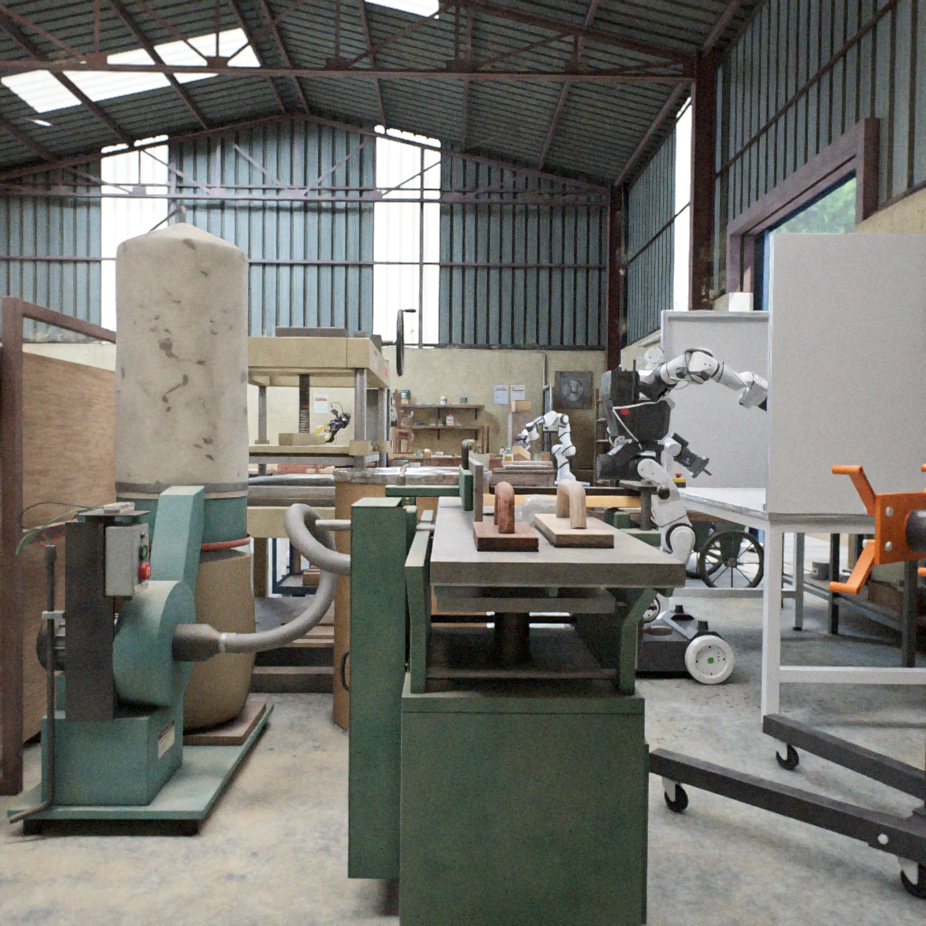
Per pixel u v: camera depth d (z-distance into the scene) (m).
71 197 12.567
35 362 2.489
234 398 2.607
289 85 12.012
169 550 2.312
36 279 12.734
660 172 10.825
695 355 3.235
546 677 1.594
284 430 12.739
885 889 1.884
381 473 2.739
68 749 2.093
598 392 11.599
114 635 2.073
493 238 12.822
